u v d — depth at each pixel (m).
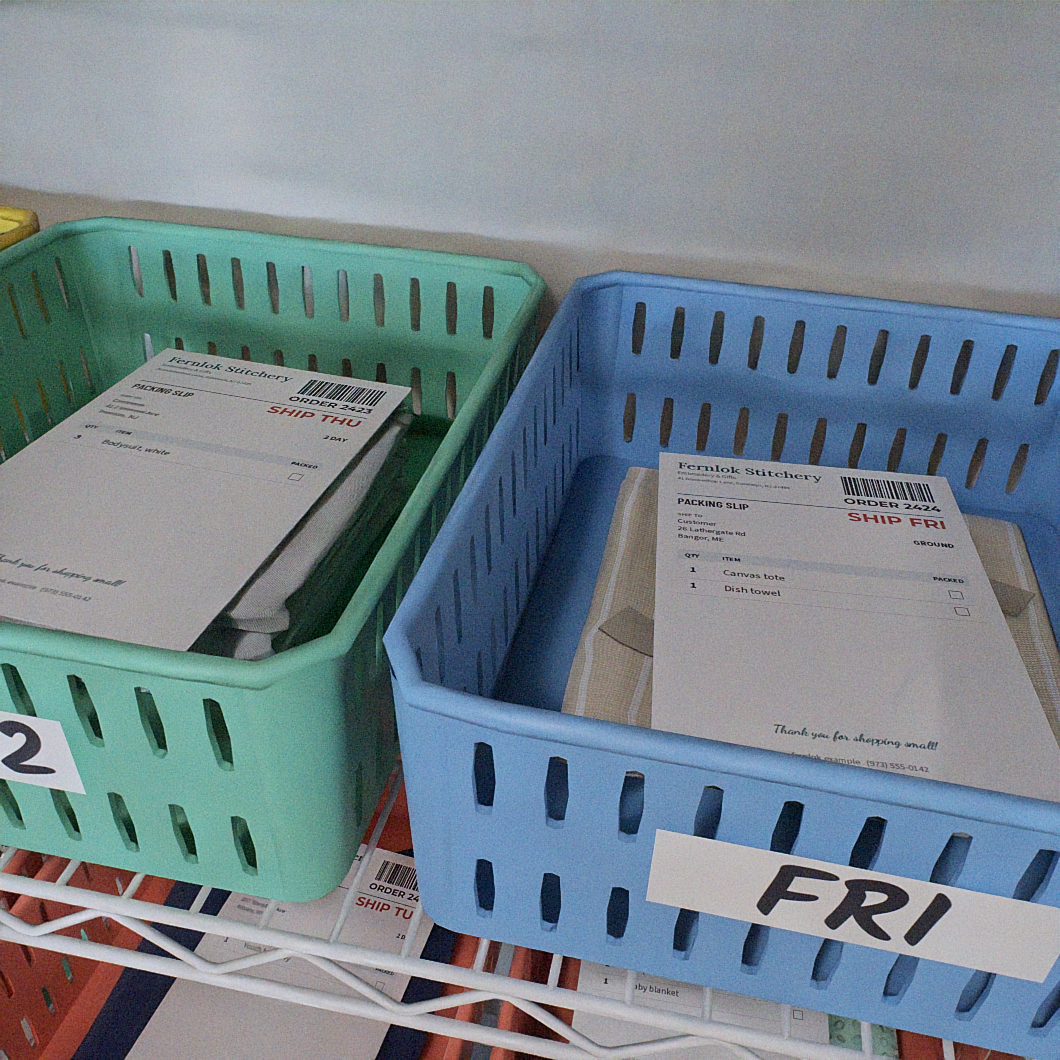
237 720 0.290
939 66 0.496
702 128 0.532
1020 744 0.359
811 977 0.324
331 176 0.585
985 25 0.483
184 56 0.565
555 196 0.566
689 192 0.551
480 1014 0.659
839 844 0.270
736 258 0.565
